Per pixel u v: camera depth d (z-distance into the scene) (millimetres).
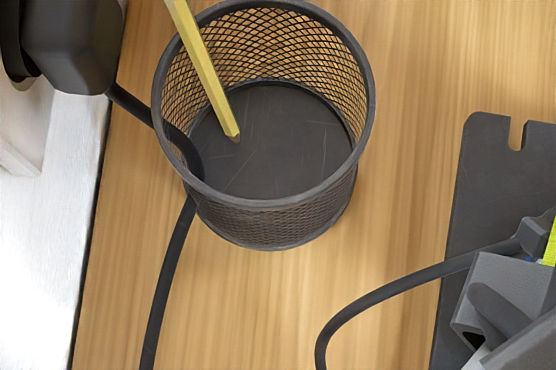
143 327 396
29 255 326
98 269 402
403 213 407
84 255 407
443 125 416
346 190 406
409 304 397
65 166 361
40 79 287
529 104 418
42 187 334
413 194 409
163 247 404
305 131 412
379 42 425
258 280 400
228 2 325
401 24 427
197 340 395
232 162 409
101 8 259
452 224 396
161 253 403
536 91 419
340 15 428
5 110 258
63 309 380
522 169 401
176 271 401
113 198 409
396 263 401
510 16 428
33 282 334
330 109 413
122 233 405
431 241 404
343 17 428
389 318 396
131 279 401
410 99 419
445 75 421
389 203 408
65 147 359
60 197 359
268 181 407
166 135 345
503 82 420
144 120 345
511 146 413
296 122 413
